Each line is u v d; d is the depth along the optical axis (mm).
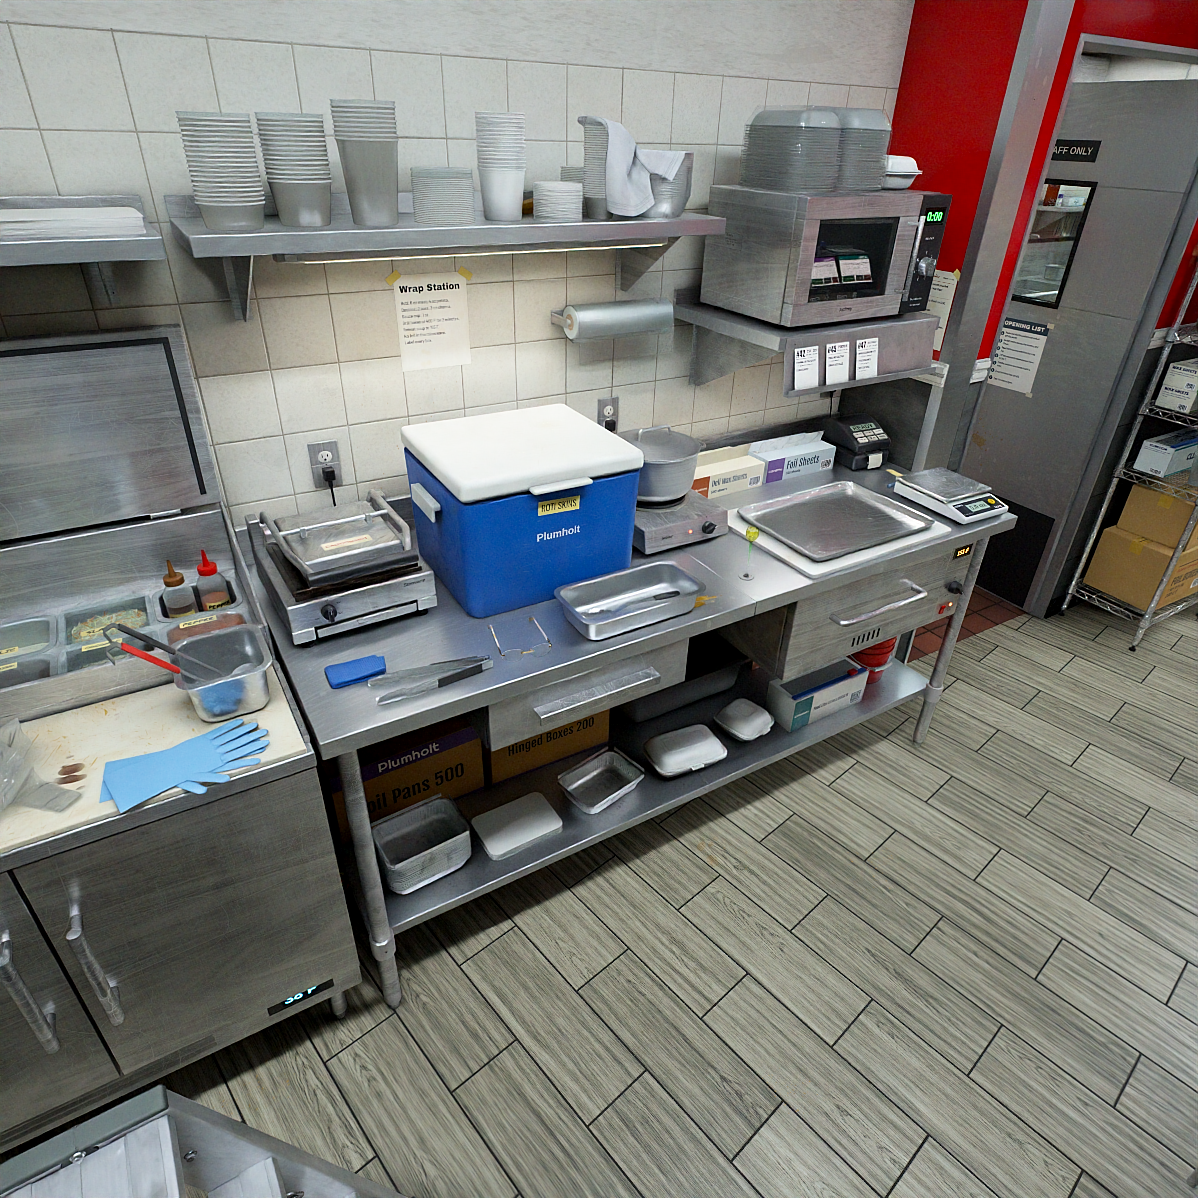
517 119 1550
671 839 2378
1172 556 3104
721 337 2222
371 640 1643
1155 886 2278
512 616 1739
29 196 1400
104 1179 938
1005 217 2185
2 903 1200
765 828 2426
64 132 1391
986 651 3300
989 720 2909
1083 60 8233
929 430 2477
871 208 1881
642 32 1831
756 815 2472
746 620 2137
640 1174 1614
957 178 2197
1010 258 2281
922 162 2274
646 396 2320
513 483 1593
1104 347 2988
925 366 2197
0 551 1580
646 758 2305
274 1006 1682
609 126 1621
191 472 1690
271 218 1564
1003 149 2068
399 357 1885
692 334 2304
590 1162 1630
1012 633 3426
